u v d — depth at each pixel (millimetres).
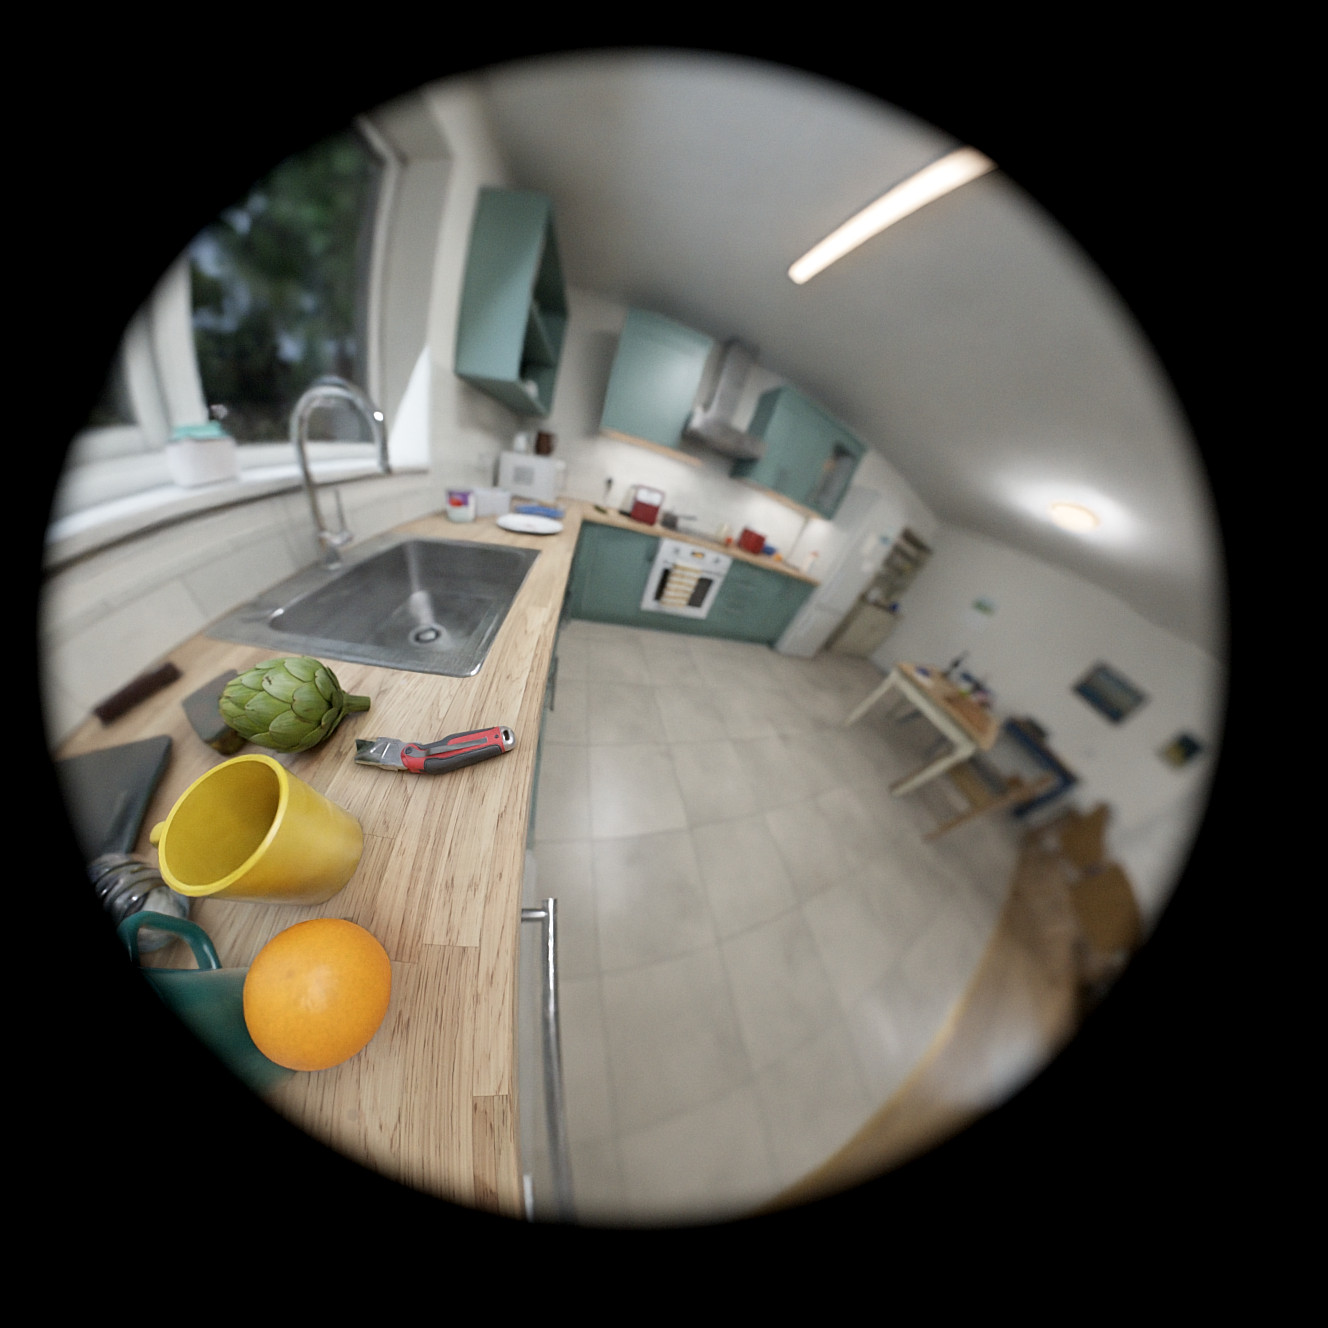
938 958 462
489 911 122
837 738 1653
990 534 1674
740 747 1393
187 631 136
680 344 1061
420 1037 50
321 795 104
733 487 1958
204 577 154
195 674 122
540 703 289
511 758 224
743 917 679
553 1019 142
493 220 314
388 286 312
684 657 2016
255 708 100
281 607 248
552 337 1055
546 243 478
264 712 104
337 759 157
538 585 525
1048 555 1122
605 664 1698
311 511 291
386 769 171
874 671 3026
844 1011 383
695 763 1238
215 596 174
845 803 1180
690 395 1260
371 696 217
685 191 320
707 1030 376
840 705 2046
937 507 2030
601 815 920
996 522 1408
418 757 176
